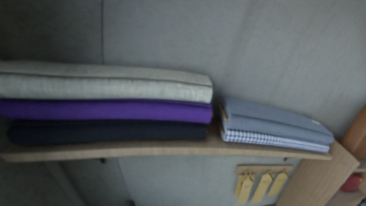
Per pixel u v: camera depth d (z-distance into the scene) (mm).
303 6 307
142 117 210
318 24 377
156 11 150
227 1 220
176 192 596
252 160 734
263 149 465
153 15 152
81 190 262
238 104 390
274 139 475
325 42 445
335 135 945
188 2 175
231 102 379
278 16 312
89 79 96
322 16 355
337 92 677
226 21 264
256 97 505
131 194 444
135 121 210
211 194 741
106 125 165
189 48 270
